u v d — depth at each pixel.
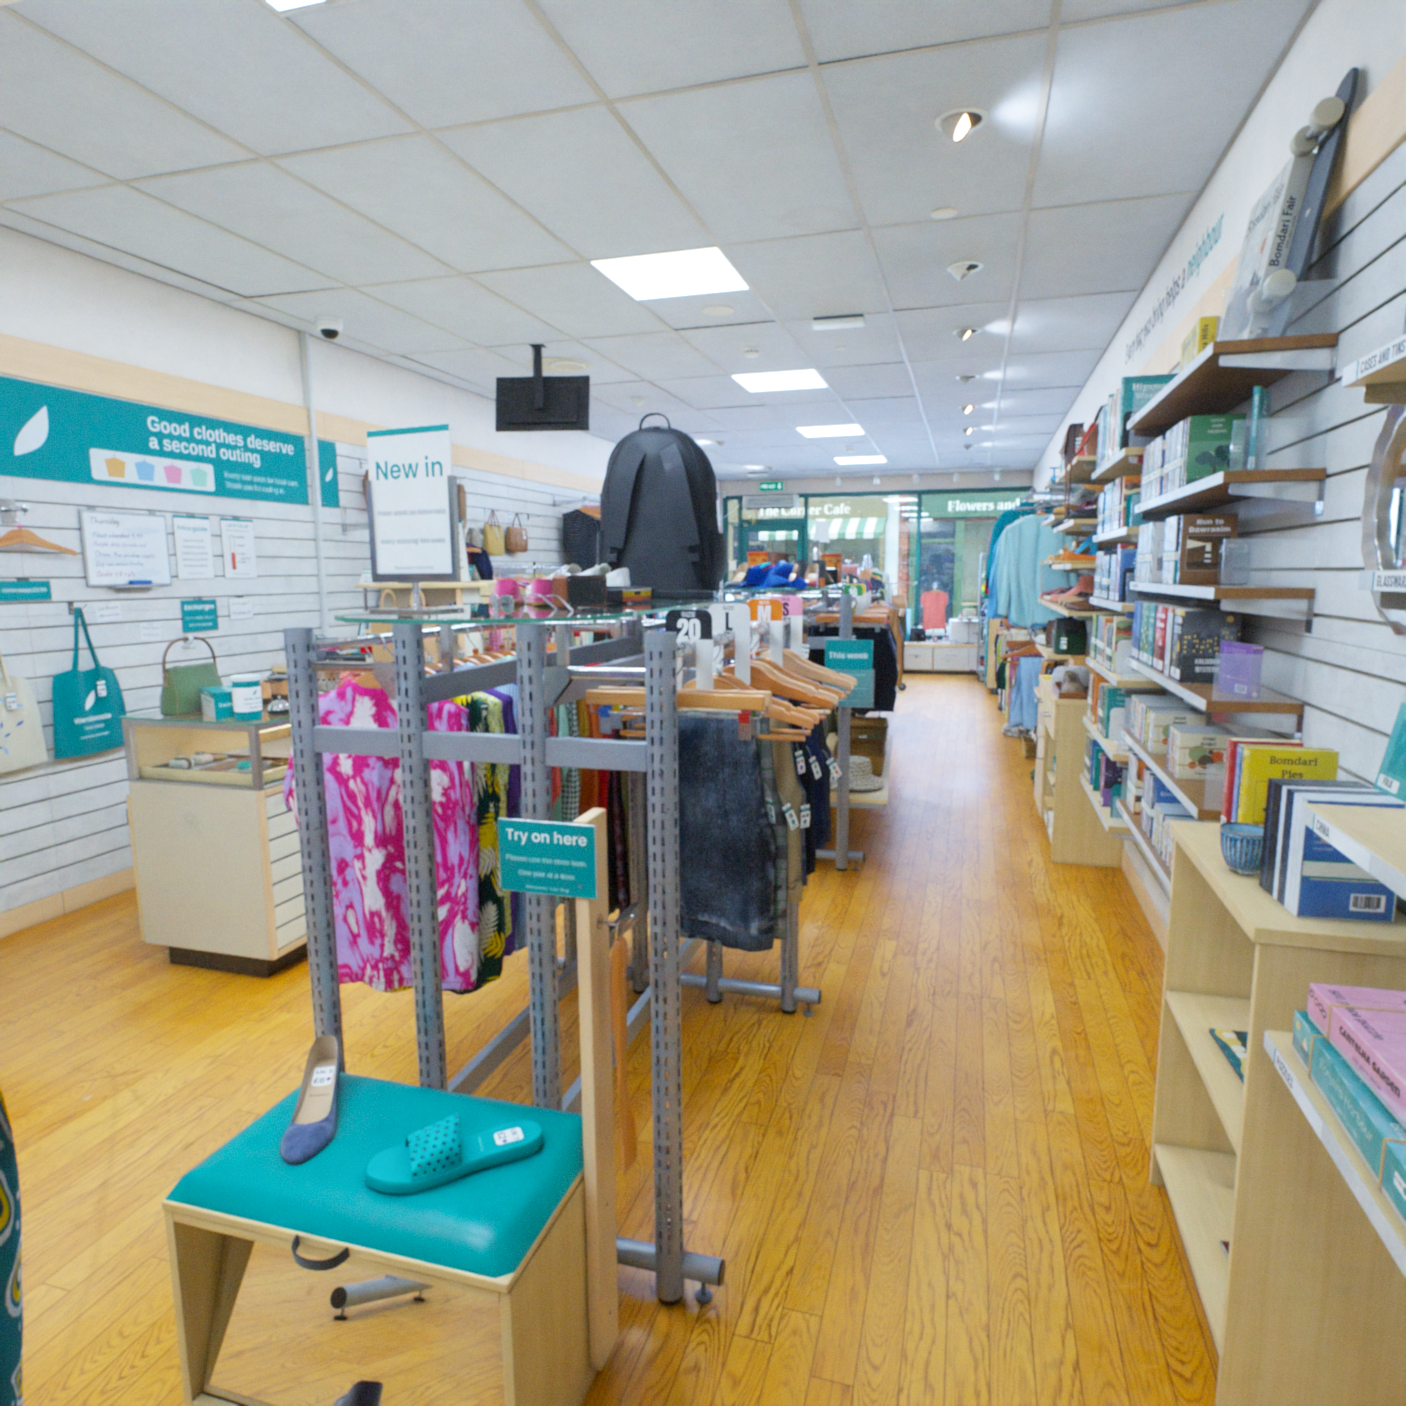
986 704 9.454
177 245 3.670
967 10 2.166
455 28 2.221
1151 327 4.118
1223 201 2.951
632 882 2.959
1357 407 1.805
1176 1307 1.720
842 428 8.479
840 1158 2.164
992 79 2.469
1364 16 1.886
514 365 5.827
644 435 2.617
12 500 3.499
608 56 2.348
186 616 4.289
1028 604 6.170
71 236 3.560
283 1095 2.442
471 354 5.535
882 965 3.220
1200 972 1.966
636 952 2.989
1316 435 2.051
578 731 2.526
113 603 3.928
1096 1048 2.652
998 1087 2.456
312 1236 1.350
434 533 1.763
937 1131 2.265
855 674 4.011
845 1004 2.932
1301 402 2.119
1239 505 2.585
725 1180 2.089
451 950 2.052
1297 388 2.149
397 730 1.739
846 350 5.498
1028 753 6.678
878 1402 1.528
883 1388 1.554
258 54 2.328
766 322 5.072
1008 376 6.270
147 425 4.053
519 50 2.315
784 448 9.835
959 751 7.013
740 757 1.849
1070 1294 1.753
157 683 4.156
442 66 2.387
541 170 3.006
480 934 2.127
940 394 6.881
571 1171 1.476
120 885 4.003
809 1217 1.967
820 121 2.694
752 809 1.857
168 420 4.157
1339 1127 1.074
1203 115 2.675
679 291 4.306
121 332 3.940
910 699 9.861
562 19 2.191
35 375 3.558
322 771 1.817
